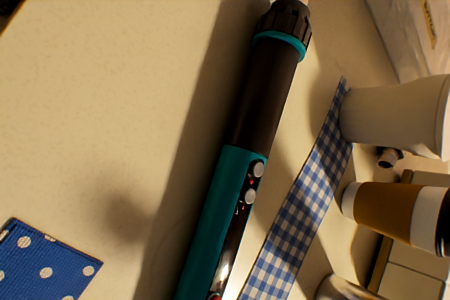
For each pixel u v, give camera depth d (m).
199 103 0.181
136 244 0.164
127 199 0.157
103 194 0.148
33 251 0.129
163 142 0.168
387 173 0.396
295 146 0.251
